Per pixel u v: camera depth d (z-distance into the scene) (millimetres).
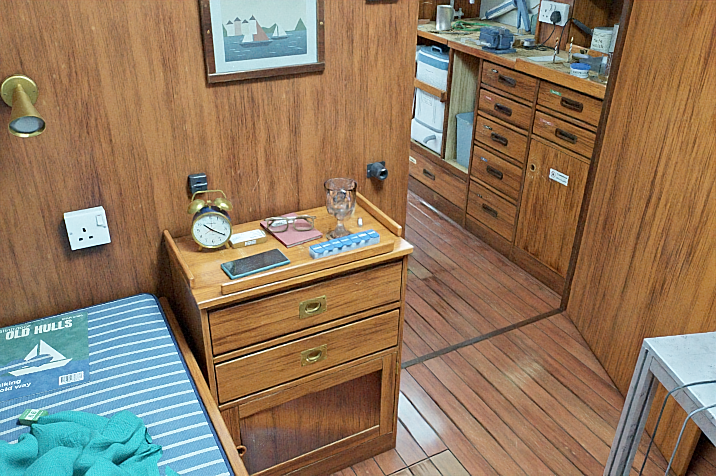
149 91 1404
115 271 1555
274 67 1503
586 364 2276
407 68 1700
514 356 2309
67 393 1264
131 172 1465
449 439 1952
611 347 2186
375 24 1597
